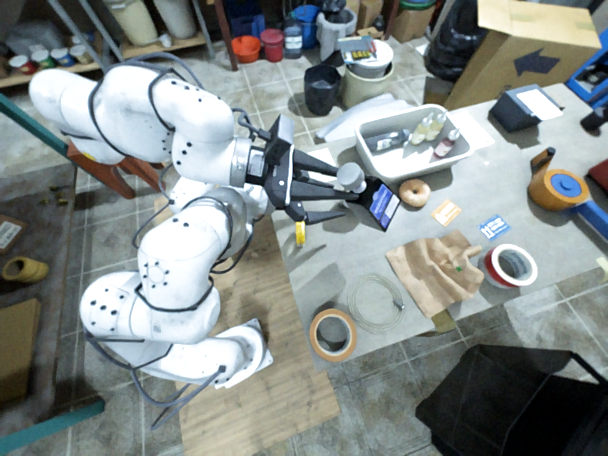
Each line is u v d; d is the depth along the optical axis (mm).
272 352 662
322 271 585
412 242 585
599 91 1357
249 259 774
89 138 378
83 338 1250
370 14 2170
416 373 1170
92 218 1546
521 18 1324
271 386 629
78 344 1239
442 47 1894
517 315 1276
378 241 616
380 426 1086
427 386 1148
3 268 1188
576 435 684
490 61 1404
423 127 686
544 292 1324
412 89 2033
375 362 1192
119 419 1106
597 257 593
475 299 554
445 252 578
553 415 769
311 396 619
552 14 1342
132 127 304
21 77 1872
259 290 733
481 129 774
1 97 1063
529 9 1366
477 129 774
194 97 282
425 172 673
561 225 630
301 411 606
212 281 305
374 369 1179
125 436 1080
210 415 604
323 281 575
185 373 406
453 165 715
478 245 555
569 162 716
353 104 1865
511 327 1252
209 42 2105
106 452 1057
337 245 613
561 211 643
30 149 1796
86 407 1040
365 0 2146
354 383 1155
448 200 664
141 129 308
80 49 1866
